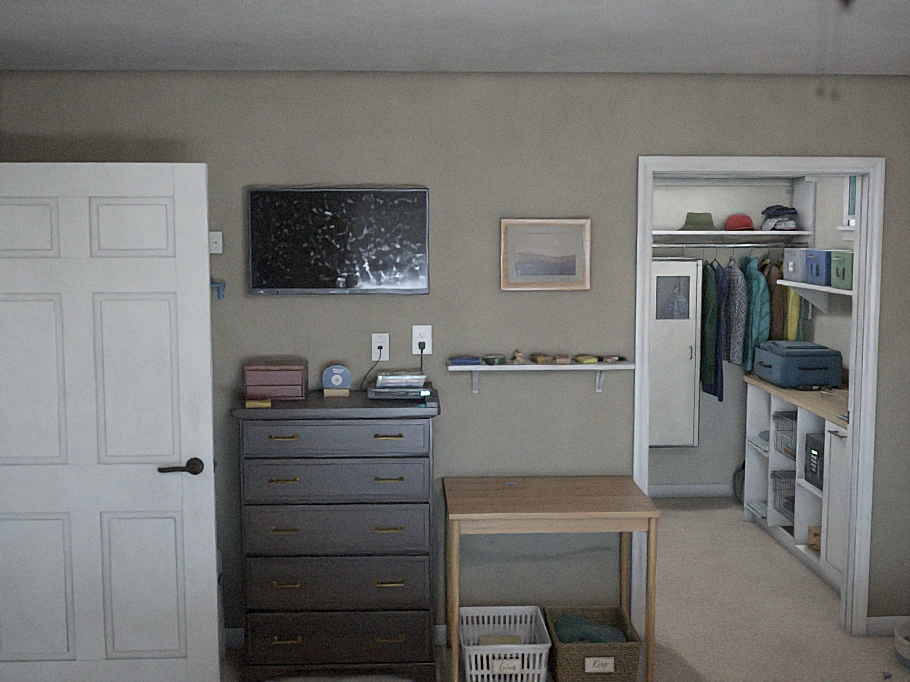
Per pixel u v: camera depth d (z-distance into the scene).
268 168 4.572
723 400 7.345
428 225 4.491
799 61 4.264
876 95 4.657
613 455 4.767
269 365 4.396
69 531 3.944
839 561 5.259
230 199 4.578
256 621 4.304
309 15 3.323
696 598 5.392
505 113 4.593
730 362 7.186
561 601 4.825
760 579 5.678
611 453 4.766
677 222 7.206
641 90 4.609
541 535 4.790
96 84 4.504
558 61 4.274
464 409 4.716
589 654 4.240
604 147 4.627
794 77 4.633
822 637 4.878
